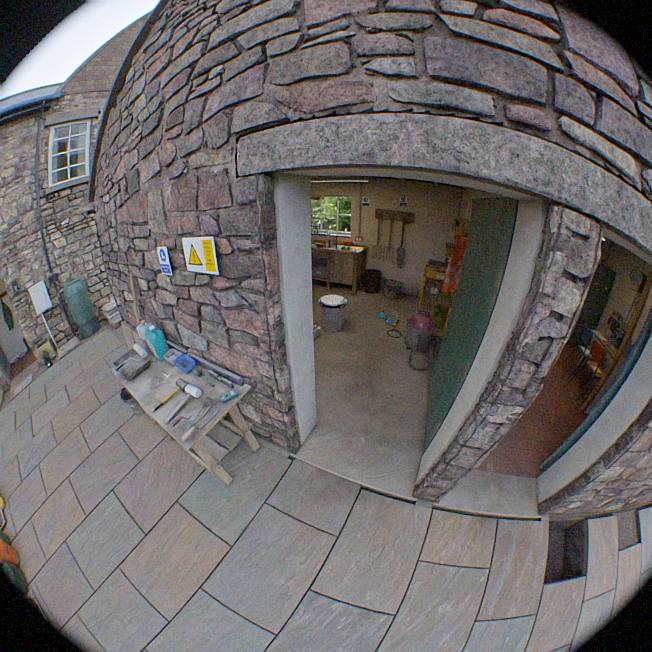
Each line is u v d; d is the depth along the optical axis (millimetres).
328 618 653
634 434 421
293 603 747
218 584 783
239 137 784
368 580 905
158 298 1637
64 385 2031
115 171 1201
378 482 1592
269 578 900
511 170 432
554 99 218
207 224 1003
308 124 607
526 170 407
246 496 1452
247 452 1809
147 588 544
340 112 567
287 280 1151
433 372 2463
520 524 1002
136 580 558
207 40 436
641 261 1249
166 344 1655
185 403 1305
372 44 352
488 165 460
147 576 635
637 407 465
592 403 1640
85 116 1490
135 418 1915
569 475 896
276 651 379
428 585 801
